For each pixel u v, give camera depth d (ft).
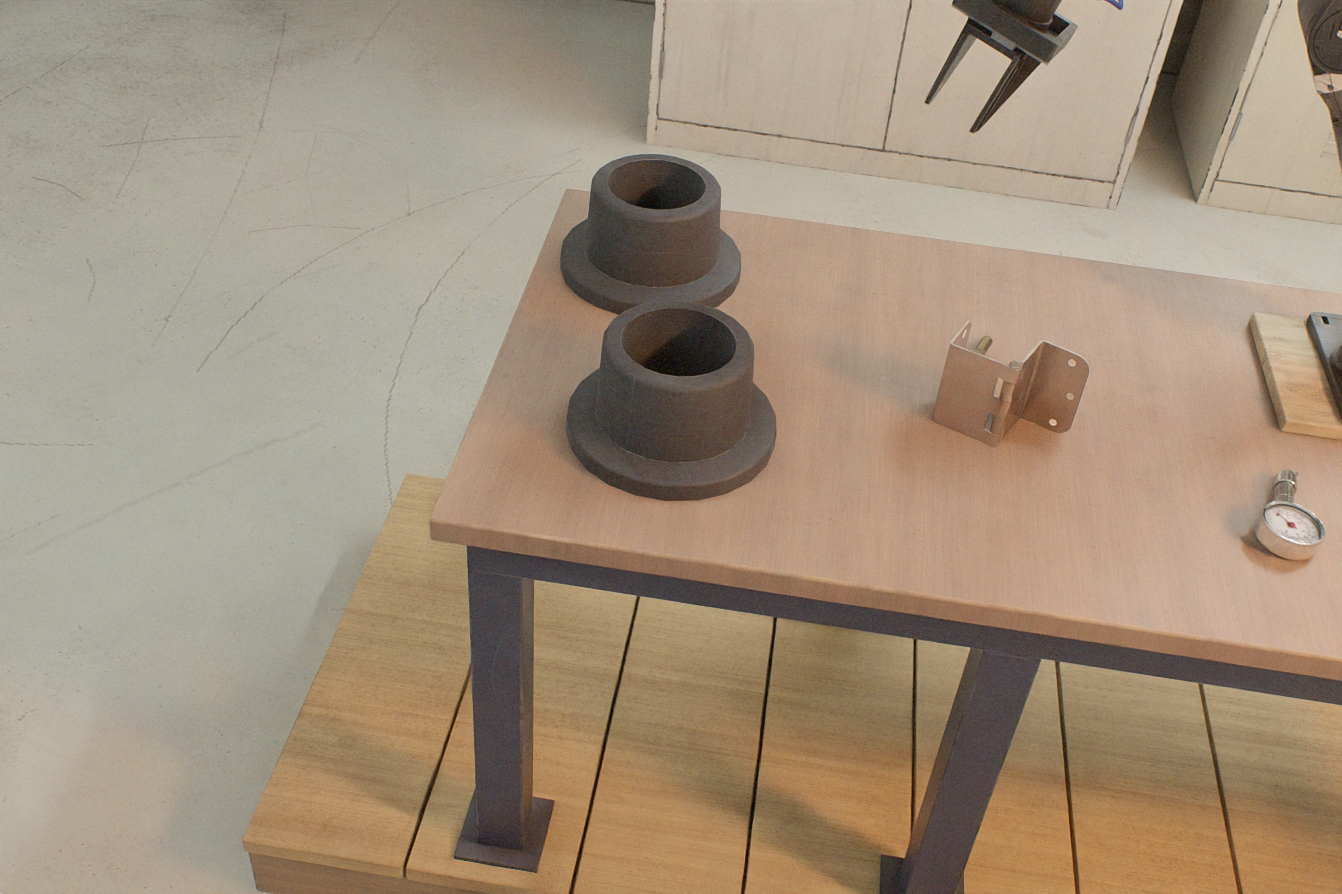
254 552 6.332
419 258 8.267
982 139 9.116
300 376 7.333
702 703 5.399
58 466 6.677
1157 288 4.897
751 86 9.145
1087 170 9.135
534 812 4.944
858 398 4.292
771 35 8.900
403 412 7.166
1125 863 4.976
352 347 7.557
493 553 3.893
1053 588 3.716
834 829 5.000
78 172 8.742
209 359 7.390
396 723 5.224
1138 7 8.410
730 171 9.332
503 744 4.449
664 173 4.716
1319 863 5.033
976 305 4.734
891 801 5.110
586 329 4.470
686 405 3.773
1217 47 9.513
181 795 5.325
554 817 4.957
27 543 6.277
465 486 3.862
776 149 9.405
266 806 4.909
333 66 10.108
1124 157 9.035
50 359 7.296
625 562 3.746
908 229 8.916
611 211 4.444
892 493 3.965
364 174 8.968
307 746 5.116
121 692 5.678
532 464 3.952
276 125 9.380
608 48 10.663
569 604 5.748
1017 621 3.673
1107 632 3.650
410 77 10.060
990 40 3.967
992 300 4.765
